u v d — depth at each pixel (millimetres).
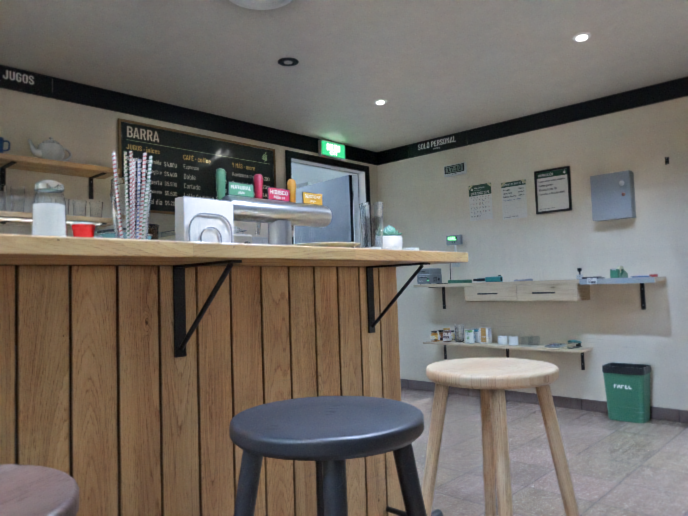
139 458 1256
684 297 3680
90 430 1183
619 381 3747
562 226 4240
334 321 1730
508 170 4551
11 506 585
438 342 4727
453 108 4201
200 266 1400
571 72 3549
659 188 3793
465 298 4530
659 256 3785
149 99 3777
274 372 1548
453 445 3318
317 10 2646
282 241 1786
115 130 3605
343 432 835
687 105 3689
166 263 1247
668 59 3388
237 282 1478
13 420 1080
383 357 1888
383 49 3108
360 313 1822
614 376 3768
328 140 4999
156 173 3780
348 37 2944
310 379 1643
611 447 3176
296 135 4731
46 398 1125
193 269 1385
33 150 3087
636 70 3551
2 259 940
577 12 2752
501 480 1261
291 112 4168
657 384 3779
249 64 3253
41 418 1116
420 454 3164
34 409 1108
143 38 2876
